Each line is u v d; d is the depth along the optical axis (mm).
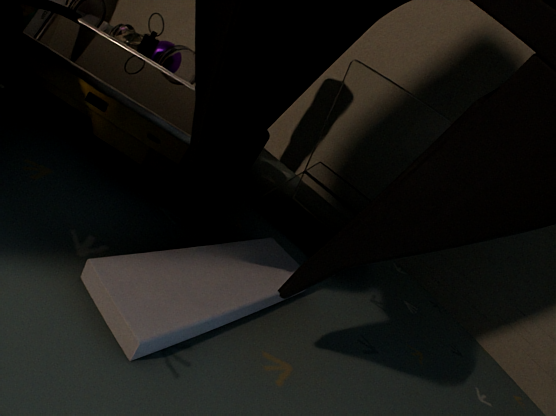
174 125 153
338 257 72
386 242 62
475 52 304
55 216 113
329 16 86
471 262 311
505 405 186
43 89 163
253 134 106
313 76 104
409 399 141
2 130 131
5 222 96
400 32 341
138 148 157
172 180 158
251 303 126
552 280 273
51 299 86
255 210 223
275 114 106
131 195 154
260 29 73
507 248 295
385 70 351
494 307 299
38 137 145
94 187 142
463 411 155
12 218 99
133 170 174
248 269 143
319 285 187
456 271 318
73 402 68
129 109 151
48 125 159
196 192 155
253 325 129
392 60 347
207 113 85
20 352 69
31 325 76
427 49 328
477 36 302
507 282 294
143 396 80
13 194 108
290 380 115
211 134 90
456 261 319
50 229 107
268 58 83
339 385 126
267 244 172
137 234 134
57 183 128
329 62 105
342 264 72
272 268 155
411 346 186
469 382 187
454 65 315
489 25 295
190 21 492
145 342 85
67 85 148
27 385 64
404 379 153
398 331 193
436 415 141
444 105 322
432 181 52
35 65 145
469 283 312
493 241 301
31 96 172
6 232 93
